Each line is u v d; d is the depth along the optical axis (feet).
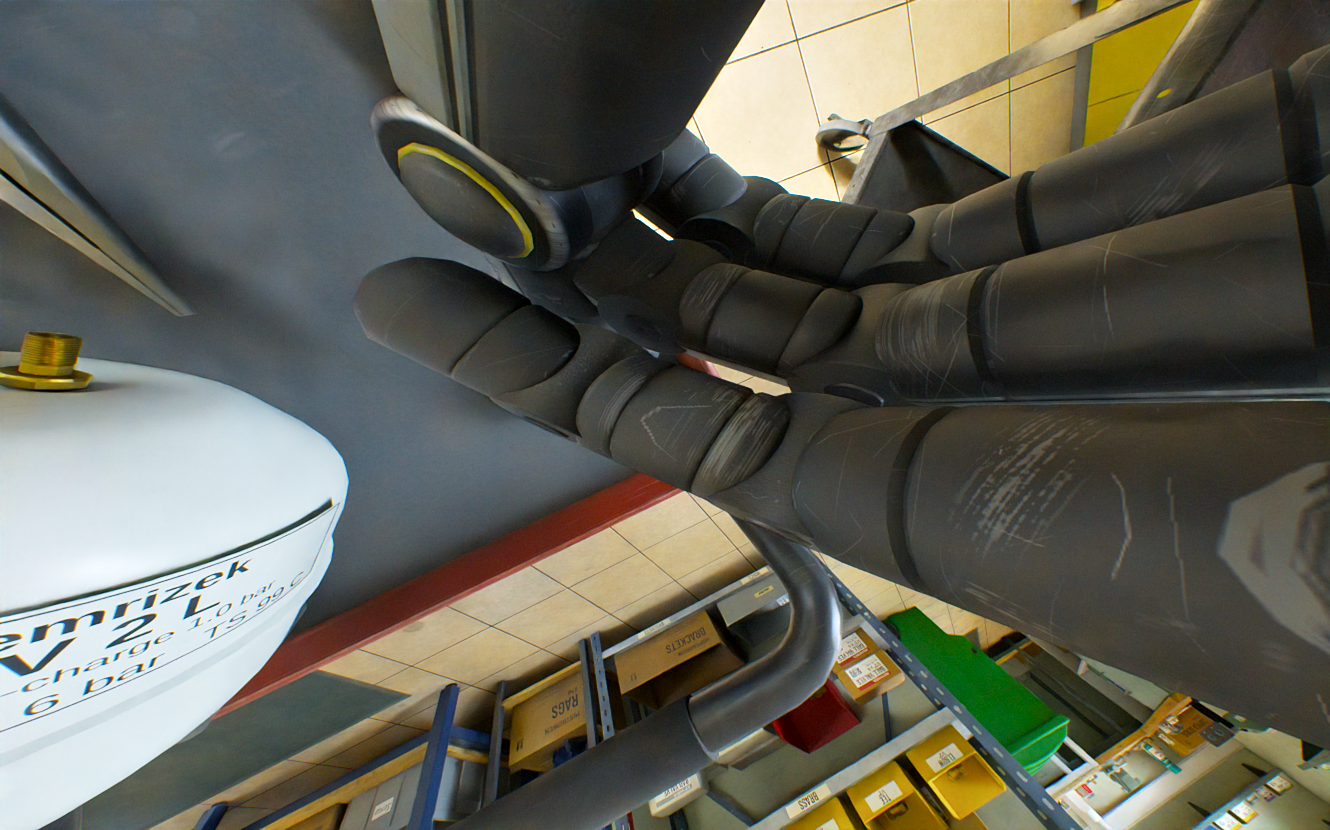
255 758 4.128
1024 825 3.208
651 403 0.169
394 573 0.722
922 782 3.396
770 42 2.641
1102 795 9.134
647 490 0.755
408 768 4.056
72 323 0.435
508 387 0.182
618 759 0.489
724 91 2.687
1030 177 0.184
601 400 0.174
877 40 2.849
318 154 0.436
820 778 3.875
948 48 3.038
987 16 3.021
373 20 0.403
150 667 0.296
